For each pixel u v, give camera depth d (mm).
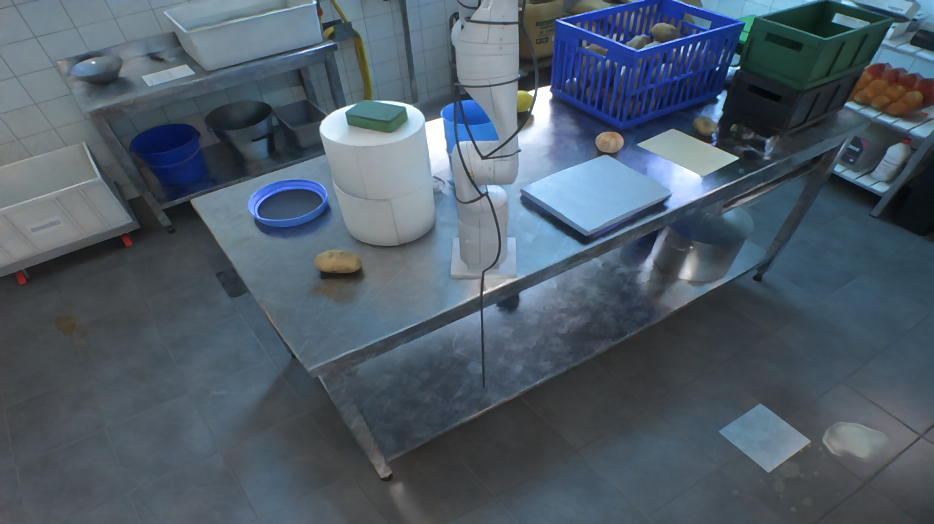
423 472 1752
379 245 1272
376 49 2970
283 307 1152
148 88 2127
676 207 1338
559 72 1664
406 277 1201
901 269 2299
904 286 2229
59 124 2409
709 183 1400
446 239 1282
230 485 1733
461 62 867
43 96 2292
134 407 1951
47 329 2228
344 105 2620
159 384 2020
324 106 3067
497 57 844
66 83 2304
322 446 1827
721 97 1719
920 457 1698
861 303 2174
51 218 2276
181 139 2638
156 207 2490
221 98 2727
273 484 1734
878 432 1771
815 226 2514
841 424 1800
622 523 1608
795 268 2328
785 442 1765
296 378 2026
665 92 1568
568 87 1662
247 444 1838
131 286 2393
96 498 1705
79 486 1735
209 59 2164
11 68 2153
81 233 2400
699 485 1680
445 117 1417
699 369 1989
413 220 1231
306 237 1305
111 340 2177
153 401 1968
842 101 1607
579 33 1497
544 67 3189
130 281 2415
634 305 1975
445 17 3035
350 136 1063
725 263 1969
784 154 1485
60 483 1743
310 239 1299
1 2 1978
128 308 2300
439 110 3193
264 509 1674
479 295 1159
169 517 1659
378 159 1064
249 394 1981
